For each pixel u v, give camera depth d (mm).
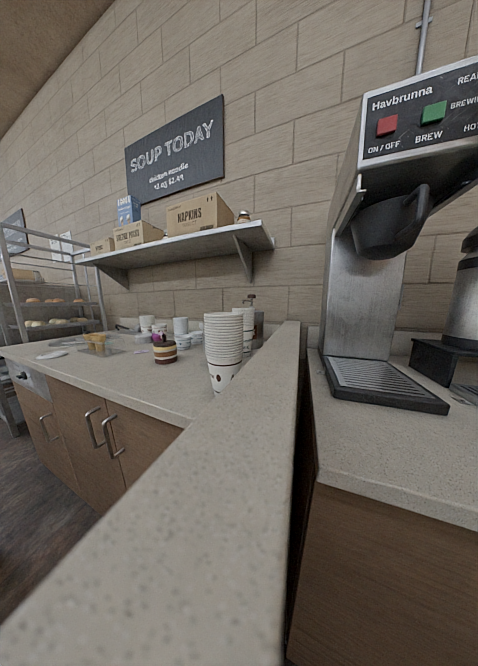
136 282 1269
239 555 58
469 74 224
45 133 1377
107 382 439
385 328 550
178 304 1153
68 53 1107
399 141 269
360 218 397
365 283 548
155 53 876
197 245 790
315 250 787
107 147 1136
